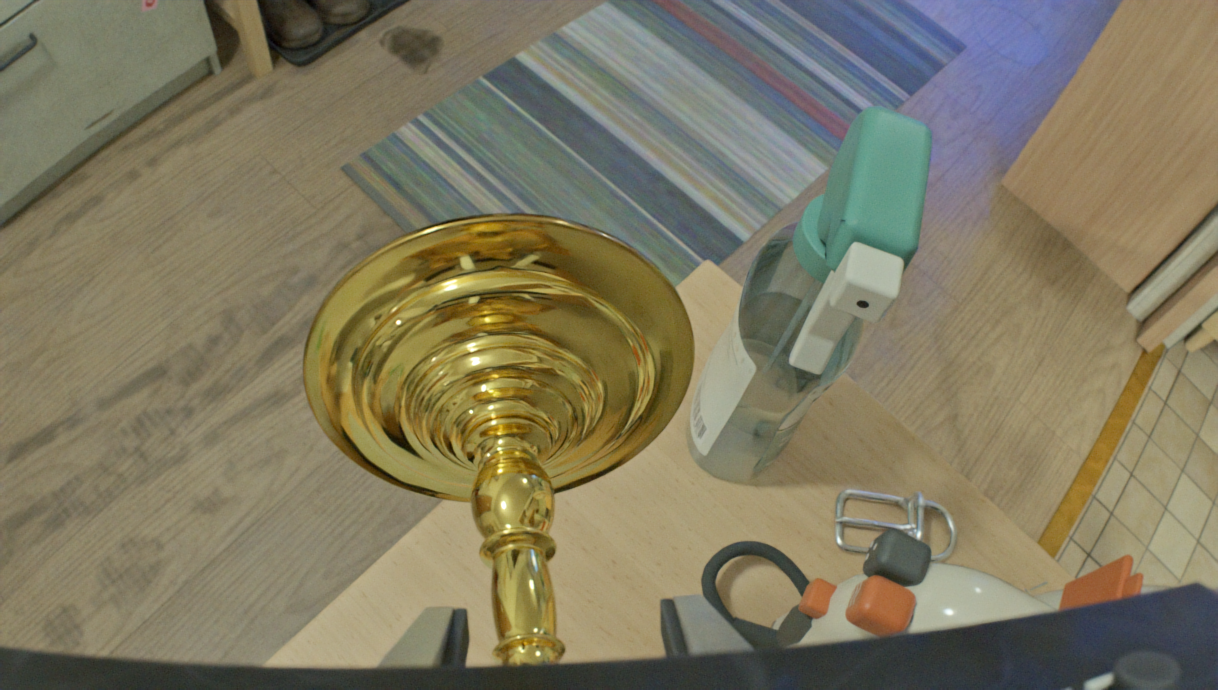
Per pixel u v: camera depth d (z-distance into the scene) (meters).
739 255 1.585
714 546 0.431
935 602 0.261
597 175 1.631
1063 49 1.997
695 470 0.448
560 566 0.420
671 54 1.799
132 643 1.177
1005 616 0.253
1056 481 1.440
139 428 1.330
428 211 1.561
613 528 0.431
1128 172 1.477
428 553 0.416
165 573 1.232
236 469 1.319
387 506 1.319
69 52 1.318
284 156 1.596
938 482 0.457
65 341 1.384
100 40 1.358
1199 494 1.455
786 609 0.420
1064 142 1.553
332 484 1.325
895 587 0.263
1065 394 1.523
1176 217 1.447
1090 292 1.640
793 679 0.067
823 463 0.457
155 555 1.242
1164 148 1.380
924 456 0.464
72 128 1.440
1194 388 1.565
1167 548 1.398
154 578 1.226
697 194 1.633
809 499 0.447
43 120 1.368
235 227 1.516
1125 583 0.217
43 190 1.519
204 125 1.617
